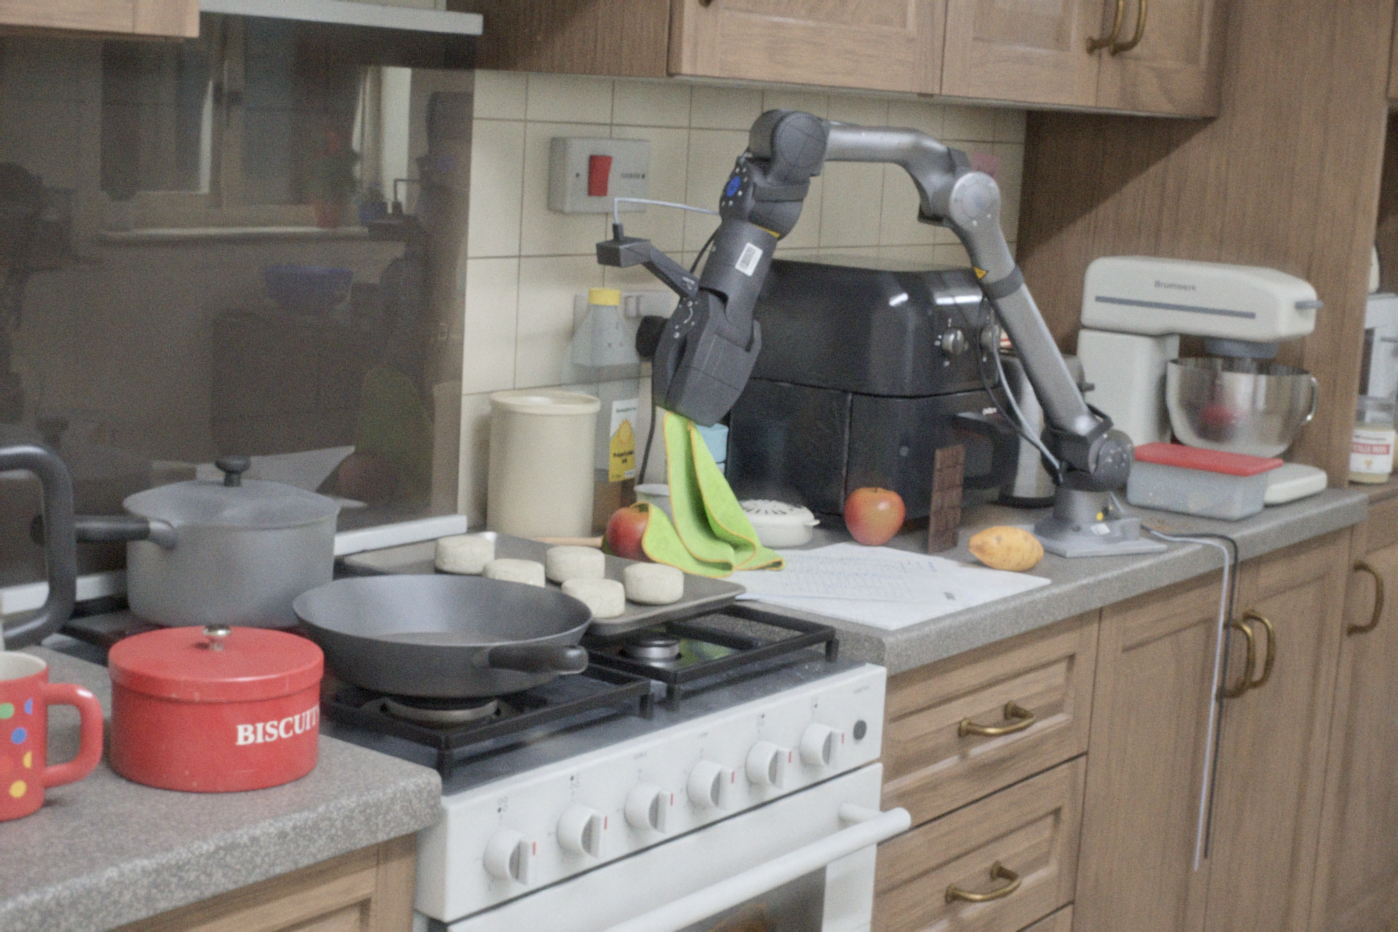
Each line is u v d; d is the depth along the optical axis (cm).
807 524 244.3
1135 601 252.3
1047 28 270.2
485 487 245.5
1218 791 282.1
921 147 237.0
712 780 178.8
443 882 157.6
